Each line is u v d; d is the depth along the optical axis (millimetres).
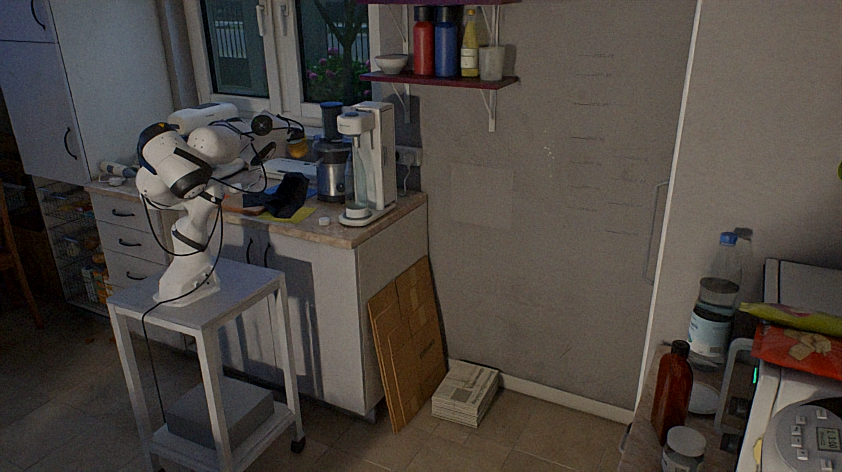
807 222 1285
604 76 2152
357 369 2441
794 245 1312
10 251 3218
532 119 2333
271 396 2330
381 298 2444
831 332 980
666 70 2050
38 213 3663
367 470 2377
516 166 2433
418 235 2665
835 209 1252
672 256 1446
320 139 2479
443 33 2256
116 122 2963
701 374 1396
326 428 2603
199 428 2169
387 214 2430
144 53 3032
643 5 2014
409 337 2611
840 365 914
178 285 1953
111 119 2937
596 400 2632
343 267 2281
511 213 2517
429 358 2768
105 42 2842
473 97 2416
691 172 1359
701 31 1254
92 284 3332
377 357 2527
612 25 2081
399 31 2411
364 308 2362
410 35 2451
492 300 2715
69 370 3020
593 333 2532
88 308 3354
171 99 3220
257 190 2732
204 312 1912
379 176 2344
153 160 1608
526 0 2187
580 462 2400
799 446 771
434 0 2133
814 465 737
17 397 2829
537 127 2334
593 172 2292
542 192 2419
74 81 2745
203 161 1643
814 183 1253
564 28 2159
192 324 1850
